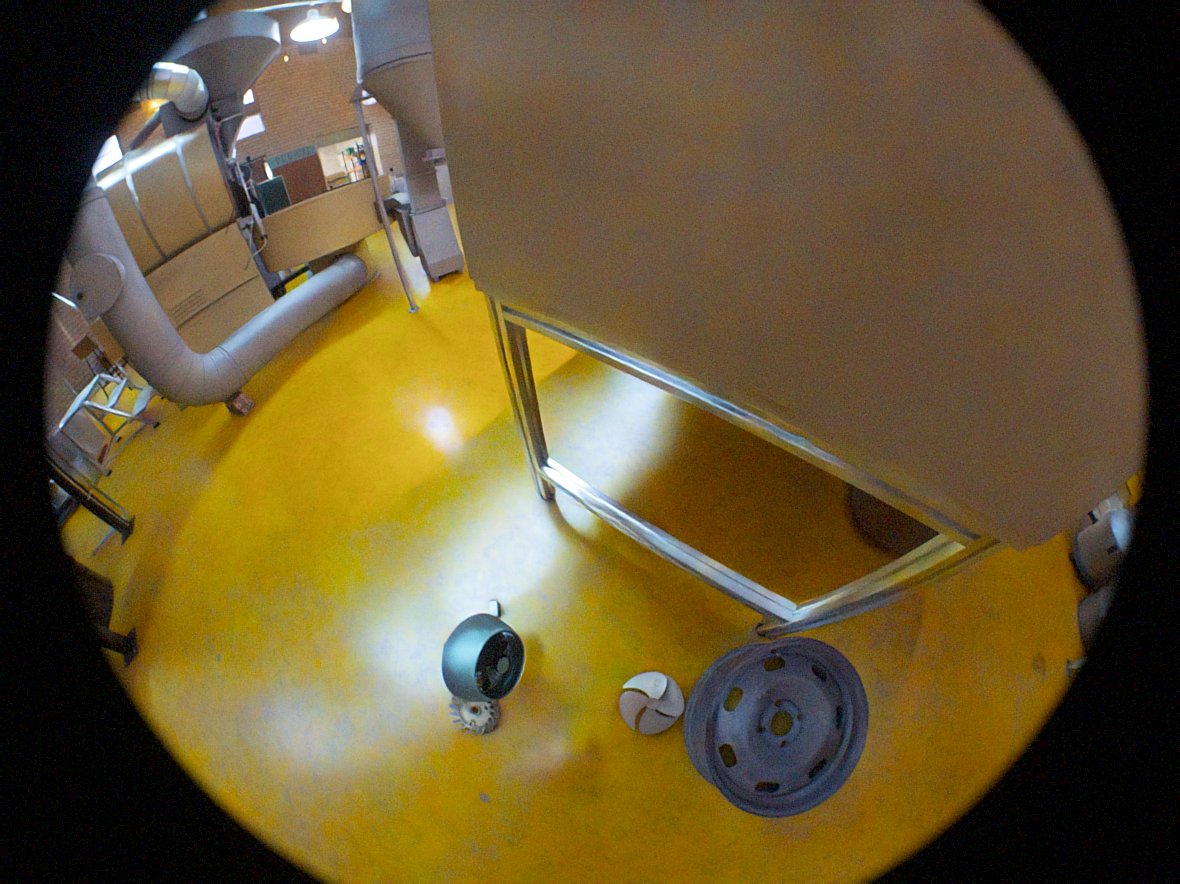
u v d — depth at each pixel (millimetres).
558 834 353
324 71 3616
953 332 151
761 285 240
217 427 1204
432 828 318
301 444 1170
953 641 542
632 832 358
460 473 1119
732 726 464
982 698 351
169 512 767
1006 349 123
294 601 695
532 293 427
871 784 321
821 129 140
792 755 393
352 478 1069
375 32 721
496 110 268
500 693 529
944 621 604
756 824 332
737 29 122
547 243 355
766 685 516
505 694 529
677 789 439
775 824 319
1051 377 99
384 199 1973
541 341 1714
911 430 211
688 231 250
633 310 342
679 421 1311
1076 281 61
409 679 613
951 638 553
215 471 995
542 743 534
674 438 1248
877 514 816
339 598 741
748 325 269
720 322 286
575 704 614
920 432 205
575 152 259
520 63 216
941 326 156
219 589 629
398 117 1199
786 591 804
